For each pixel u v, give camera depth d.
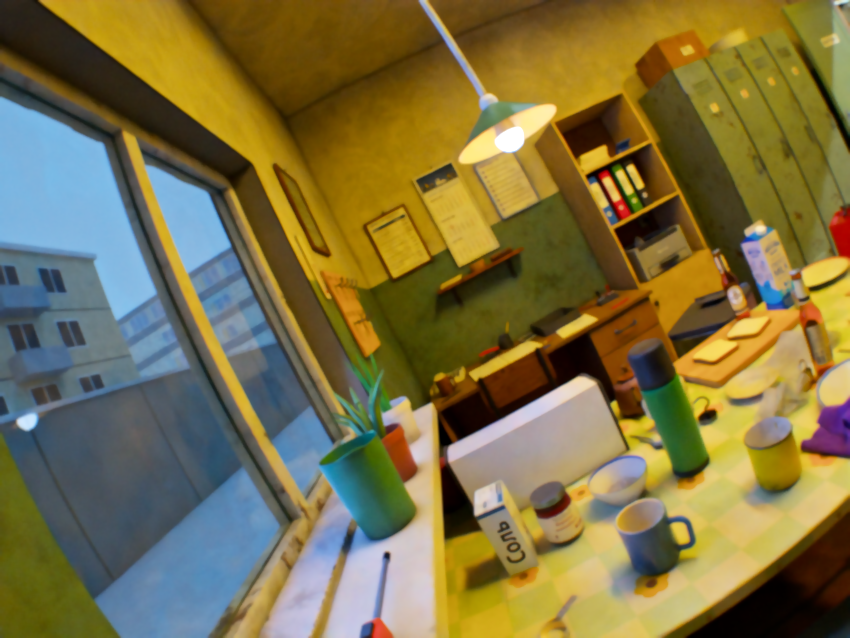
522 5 2.849
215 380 0.803
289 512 0.805
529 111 0.997
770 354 0.924
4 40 0.452
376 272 2.926
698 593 0.461
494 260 2.818
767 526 0.490
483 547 0.858
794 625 0.800
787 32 2.924
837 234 1.750
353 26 2.286
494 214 2.926
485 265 2.812
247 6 1.717
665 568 0.532
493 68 2.920
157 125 0.937
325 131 2.919
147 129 0.926
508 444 0.928
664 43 2.493
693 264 2.480
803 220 2.412
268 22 1.901
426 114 2.920
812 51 2.442
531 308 2.930
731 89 2.405
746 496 0.574
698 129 2.470
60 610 0.198
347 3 2.058
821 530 0.431
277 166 1.716
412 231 2.913
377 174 2.922
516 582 0.695
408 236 2.913
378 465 0.675
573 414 0.928
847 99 2.458
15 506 0.210
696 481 0.689
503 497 0.731
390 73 2.918
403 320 2.928
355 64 2.700
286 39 2.105
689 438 0.703
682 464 0.715
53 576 0.209
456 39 2.918
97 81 0.683
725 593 0.434
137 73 0.745
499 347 2.931
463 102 2.921
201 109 1.096
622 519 0.600
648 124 2.925
